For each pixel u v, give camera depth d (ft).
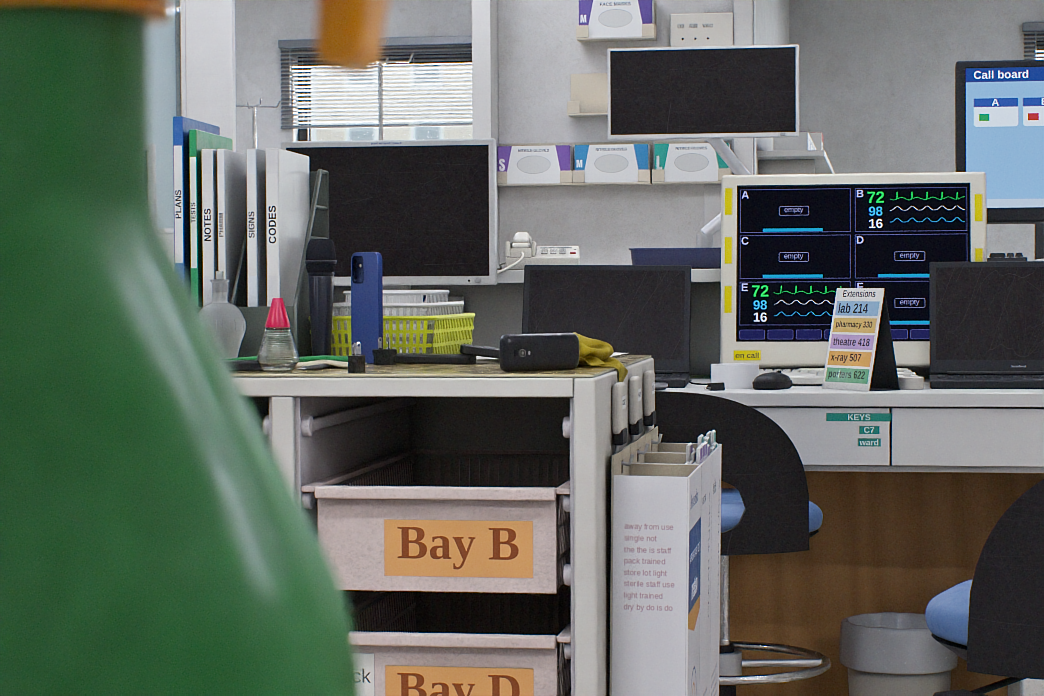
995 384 14.853
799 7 34.990
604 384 9.777
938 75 34.685
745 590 16.558
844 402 14.541
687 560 9.752
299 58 36.204
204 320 0.973
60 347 0.914
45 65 0.928
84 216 0.932
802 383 15.427
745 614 16.564
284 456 9.710
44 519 0.906
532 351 9.804
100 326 0.919
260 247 11.137
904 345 15.967
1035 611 9.476
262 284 11.179
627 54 18.412
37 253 0.922
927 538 16.336
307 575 0.940
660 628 9.780
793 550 13.967
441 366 10.440
